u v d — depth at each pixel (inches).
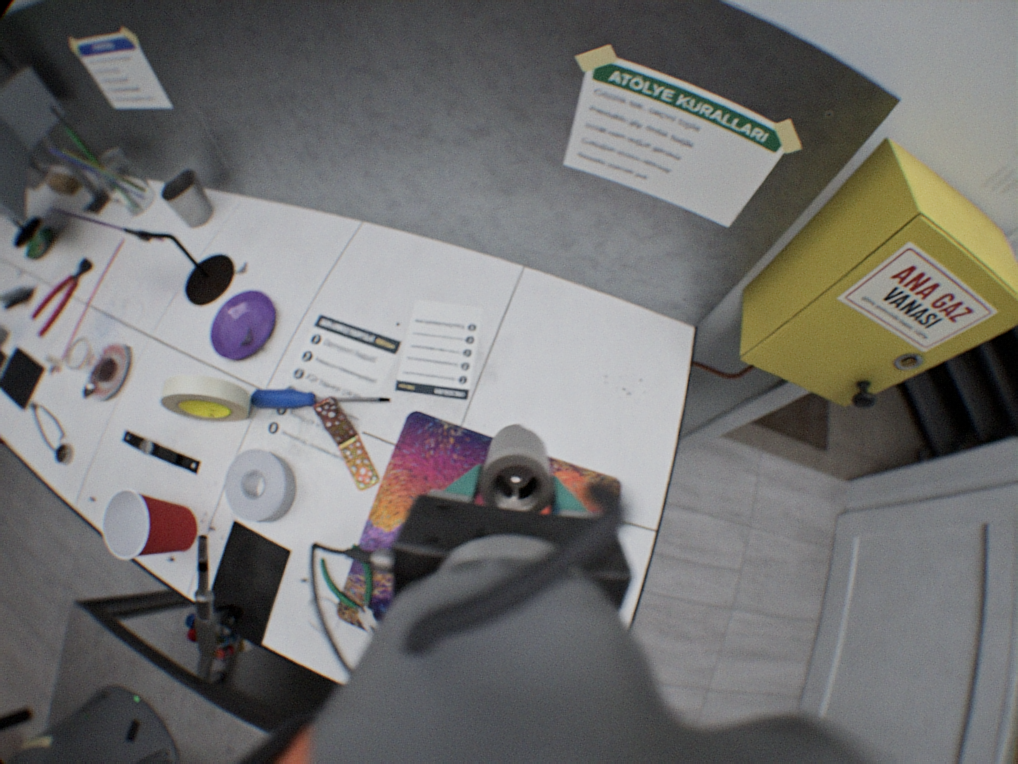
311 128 18.18
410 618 4.00
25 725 25.75
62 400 18.54
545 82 13.40
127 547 13.89
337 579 18.21
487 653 3.26
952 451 54.72
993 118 7.15
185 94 16.28
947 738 21.11
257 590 17.06
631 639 4.23
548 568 3.09
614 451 22.06
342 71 14.46
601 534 3.11
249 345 21.52
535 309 24.47
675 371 24.12
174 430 19.39
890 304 11.85
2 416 17.09
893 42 7.28
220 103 16.90
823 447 56.91
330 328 22.68
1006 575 23.03
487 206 21.24
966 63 6.41
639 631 46.07
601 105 13.64
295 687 38.68
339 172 21.26
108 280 22.04
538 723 2.34
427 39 12.50
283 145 19.75
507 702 2.59
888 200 9.93
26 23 9.90
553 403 22.61
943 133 8.71
